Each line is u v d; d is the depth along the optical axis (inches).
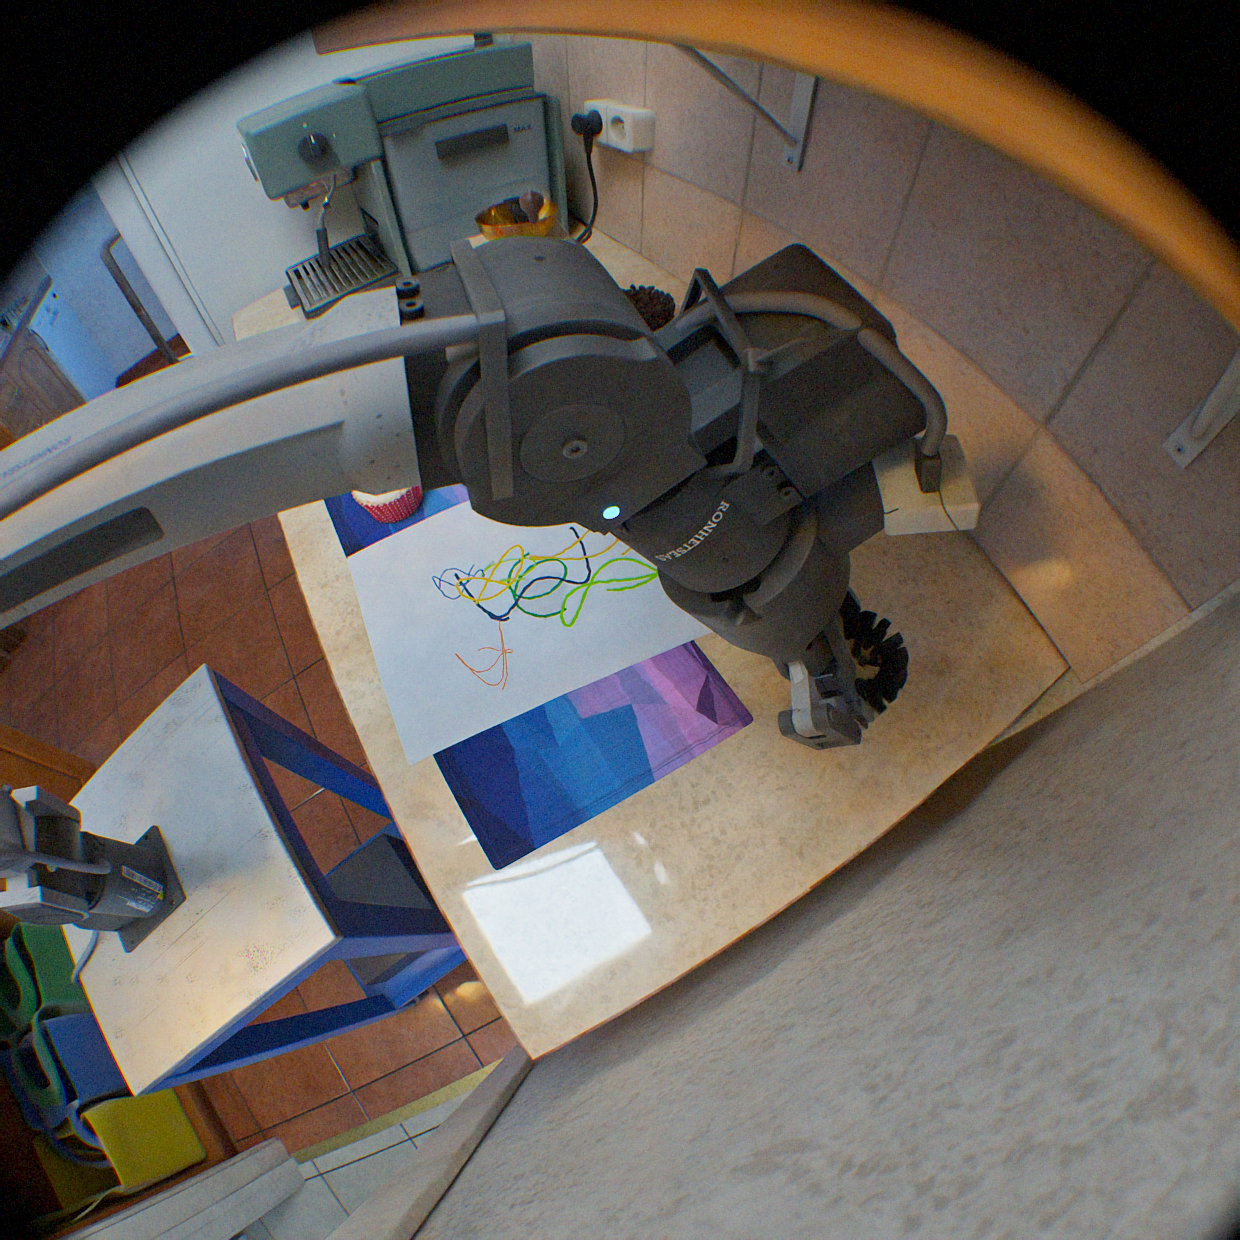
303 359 2.96
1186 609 12.31
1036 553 17.34
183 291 22.59
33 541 3.14
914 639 18.63
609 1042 18.49
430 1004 45.69
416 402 4.45
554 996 15.28
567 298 3.97
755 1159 5.70
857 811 16.88
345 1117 41.93
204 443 3.60
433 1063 44.07
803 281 5.03
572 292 4.03
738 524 7.42
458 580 18.97
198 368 3.74
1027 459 15.39
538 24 2.44
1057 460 14.28
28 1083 25.01
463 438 4.30
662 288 24.83
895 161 11.15
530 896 16.10
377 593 18.83
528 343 3.95
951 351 15.31
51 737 52.20
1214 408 6.93
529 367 3.87
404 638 18.34
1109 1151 2.35
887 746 17.49
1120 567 14.12
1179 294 7.06
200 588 58.19
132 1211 20.05
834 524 7.99
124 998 14.21
